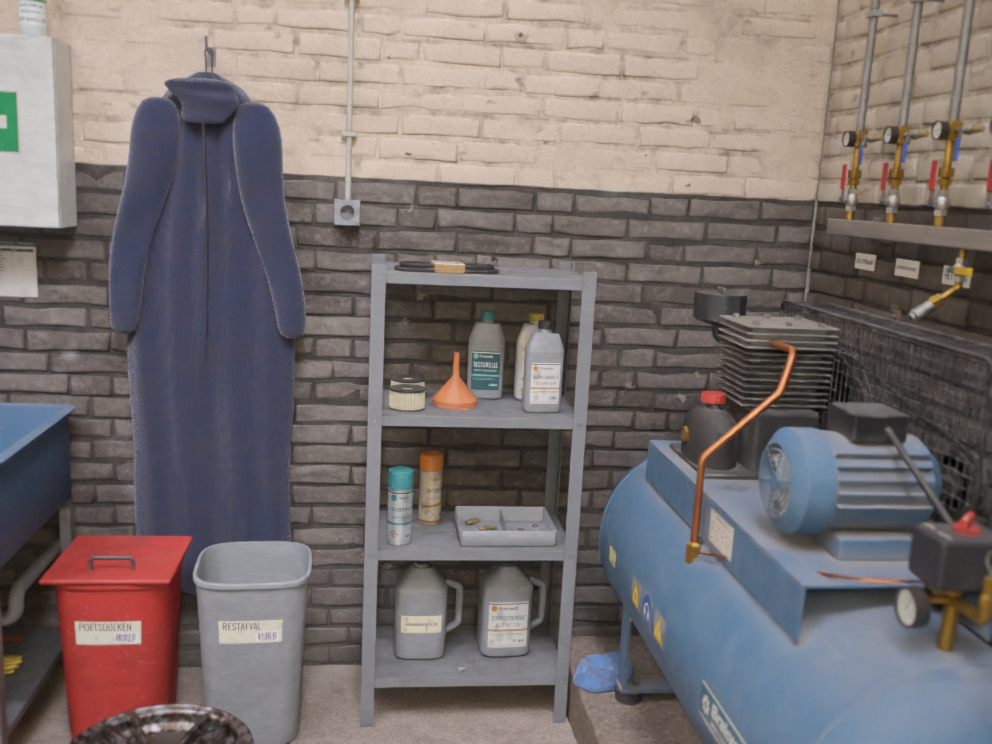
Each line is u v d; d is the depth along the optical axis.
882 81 2.426
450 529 2.649
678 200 2.720
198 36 2.484
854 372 2.112
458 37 2.560
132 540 2.523
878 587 1.545
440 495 2.679
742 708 1.581
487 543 2.532
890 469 1.629
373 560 2.470
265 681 2.395
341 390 2.716
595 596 2.934
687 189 2.717
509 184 2.655
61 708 2.576
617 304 2.763
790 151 2.731
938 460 1.773
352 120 2.572
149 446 2.615
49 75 2.327
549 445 2.798
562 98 2.629
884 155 2.409
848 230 2.408
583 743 2.450
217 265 2.529
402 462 2.777
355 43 2.534
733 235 2.759
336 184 2.601
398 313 2.690
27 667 2.467
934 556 1.370
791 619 1.565
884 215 2.394
